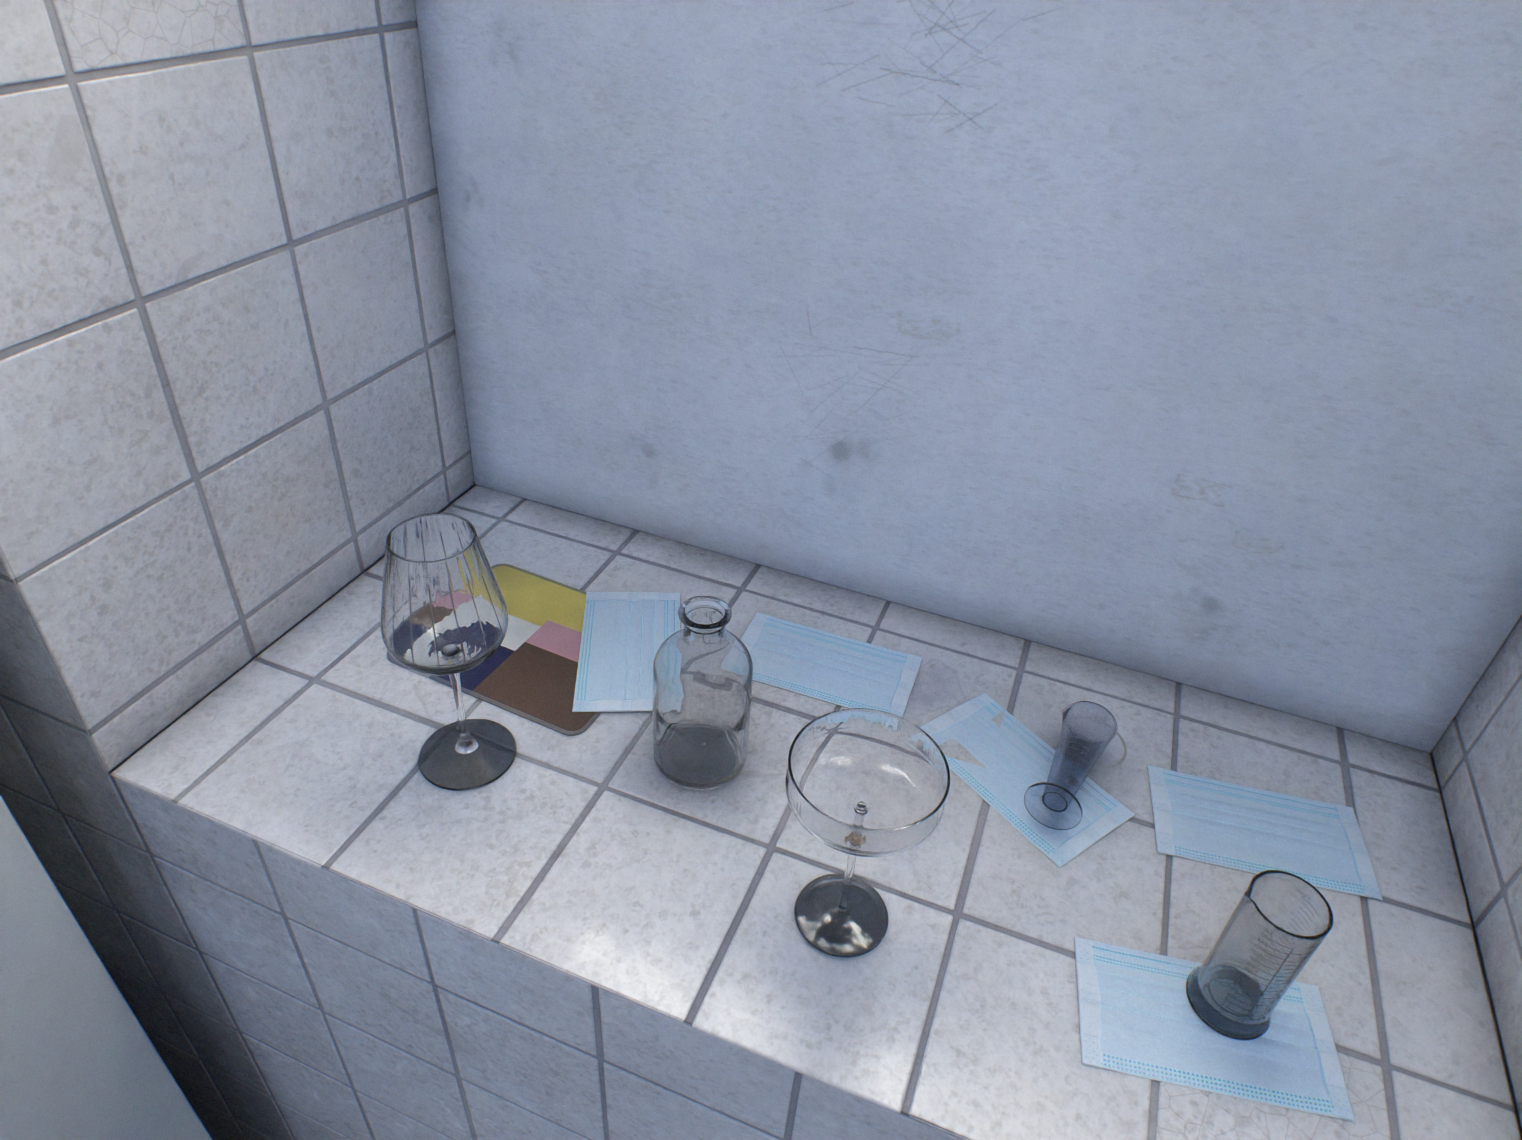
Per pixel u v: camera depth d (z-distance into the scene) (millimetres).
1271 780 849
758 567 1064
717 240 879
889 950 690
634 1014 657
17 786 868
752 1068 637
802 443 961
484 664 905
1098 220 752
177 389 742
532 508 1129
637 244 911
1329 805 827
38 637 691
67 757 788
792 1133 667
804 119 793
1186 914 730
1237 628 893
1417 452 755
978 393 865
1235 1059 638
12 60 570
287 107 767
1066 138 730
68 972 755
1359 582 827
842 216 825
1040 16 693
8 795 891
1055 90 715
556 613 973
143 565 754
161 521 759
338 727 831
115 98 636
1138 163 720
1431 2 608
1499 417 720
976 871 751
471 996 740
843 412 926
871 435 928
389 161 889
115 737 771
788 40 765
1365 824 813
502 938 679
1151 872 760
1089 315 793
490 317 1020
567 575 1028
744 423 974
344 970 808
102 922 986
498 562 1039
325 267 851
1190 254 740
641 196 883
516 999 713
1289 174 688
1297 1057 640
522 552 1056
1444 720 865
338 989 837
